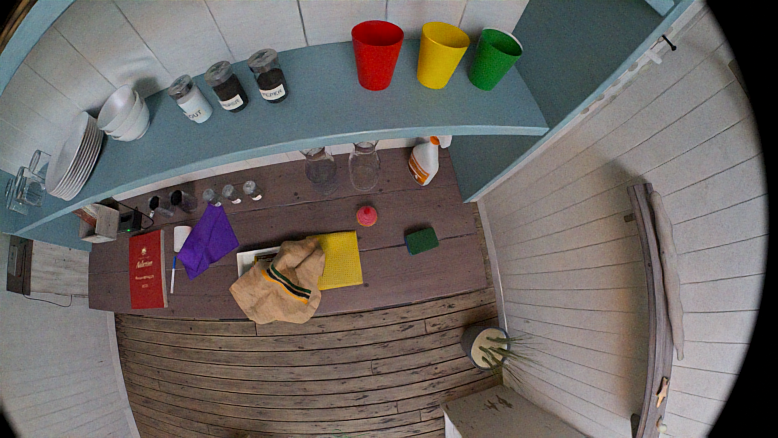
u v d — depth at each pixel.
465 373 1.403
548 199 0.960
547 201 0.970
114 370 1.210
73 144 0.264
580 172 0.731
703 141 0.181
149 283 0.654
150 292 0.646
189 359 1.397
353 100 0.329
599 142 0.600
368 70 0.289
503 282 1.440
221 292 0.675
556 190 0.898
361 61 0.278
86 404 0.742
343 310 0.668
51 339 0.670
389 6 0.302
